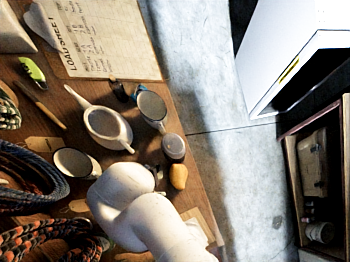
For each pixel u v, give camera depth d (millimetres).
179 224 276
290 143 1582
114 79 467
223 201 1588
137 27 526
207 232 783
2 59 432
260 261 1979
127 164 291
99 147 556
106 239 599
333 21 774
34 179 370
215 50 1266
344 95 985
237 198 1646
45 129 494
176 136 552
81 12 469
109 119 545
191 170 702
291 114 1691
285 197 1915
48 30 445
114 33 507
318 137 1331
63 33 464
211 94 1325
